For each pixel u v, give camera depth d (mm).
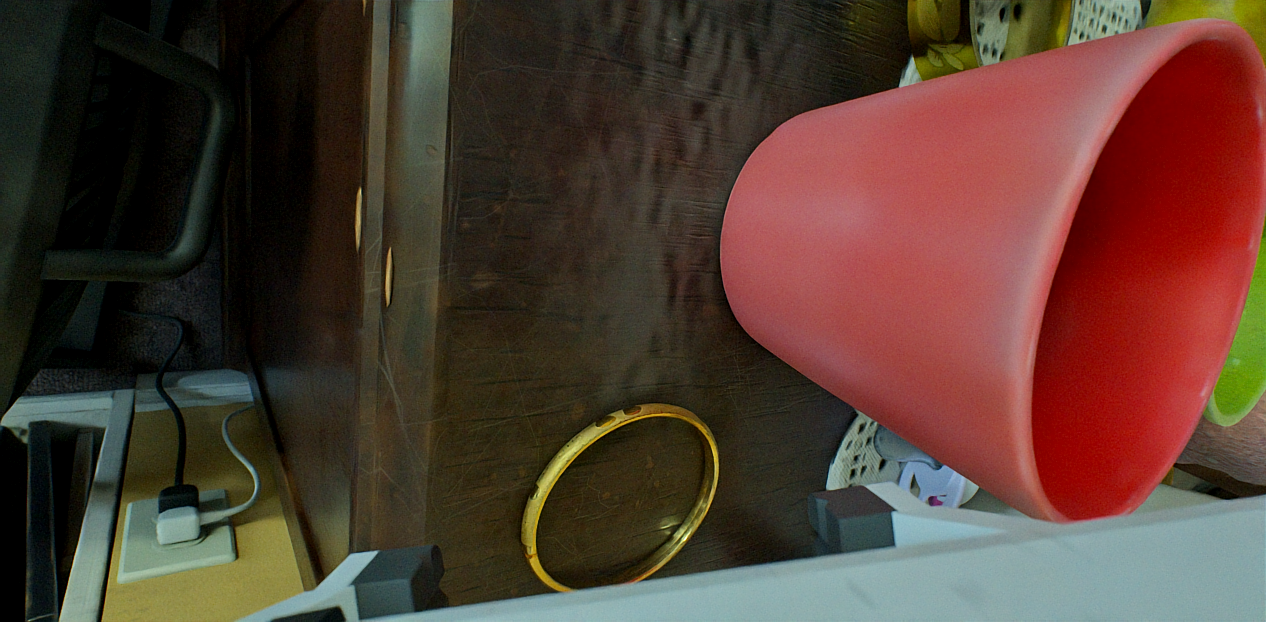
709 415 207
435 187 146
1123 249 180
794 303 161
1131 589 54
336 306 334
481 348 159
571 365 174
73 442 733
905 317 128
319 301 376
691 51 173
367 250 152
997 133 119
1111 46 119
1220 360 165
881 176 138
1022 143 114
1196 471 398
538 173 157
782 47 190
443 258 149
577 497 185
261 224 643
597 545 193
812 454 240
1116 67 111
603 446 186
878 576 61
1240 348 241
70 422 727
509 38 146
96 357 730
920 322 125
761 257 171
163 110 735
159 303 773
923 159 131
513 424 169
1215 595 52
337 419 338
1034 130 113
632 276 179
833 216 147
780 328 173
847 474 253
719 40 177
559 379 173
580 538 189
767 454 226
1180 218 169
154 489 569
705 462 209
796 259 157
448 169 145
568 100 157
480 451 165
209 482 590
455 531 166
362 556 111
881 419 157
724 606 59
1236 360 239
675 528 210
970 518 93
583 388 178
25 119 281
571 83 157
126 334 762
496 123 149
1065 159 106
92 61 298
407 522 162
